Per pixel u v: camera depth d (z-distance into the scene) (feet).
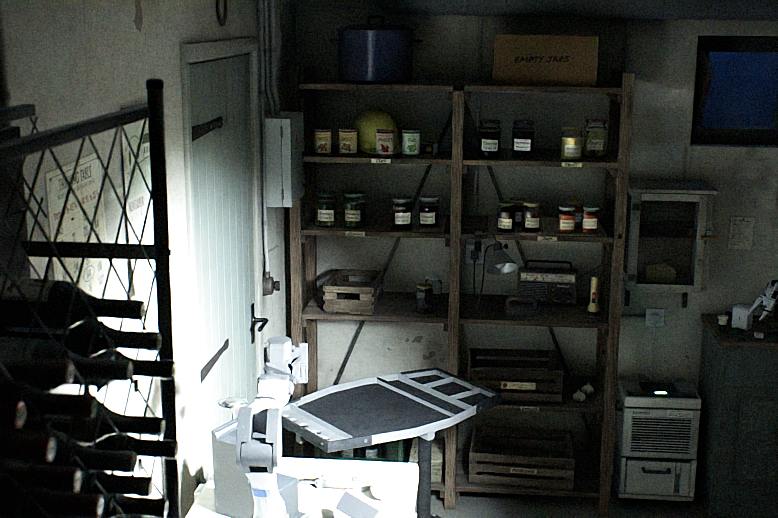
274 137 13.312
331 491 9.575
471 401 13.128
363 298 14.973
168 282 6.047
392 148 14.544
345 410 12.796
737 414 14.881
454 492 15.428
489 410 16.658
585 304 15.630
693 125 15.688
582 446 16.655
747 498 15.120
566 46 14.032
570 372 16.403
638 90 15.347
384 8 15.010
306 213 15.963
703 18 14.684
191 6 10.041
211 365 11.138
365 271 15.935
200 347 10.702
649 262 15.014
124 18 8.187
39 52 6.662
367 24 14.509
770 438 14.898
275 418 7.433
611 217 15.571
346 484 9.544
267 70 13.330
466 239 16.066
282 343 8.296
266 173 13.426
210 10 10.724
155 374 5.702
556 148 15.637
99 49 7.683
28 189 6.548
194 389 10.438
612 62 15.287
